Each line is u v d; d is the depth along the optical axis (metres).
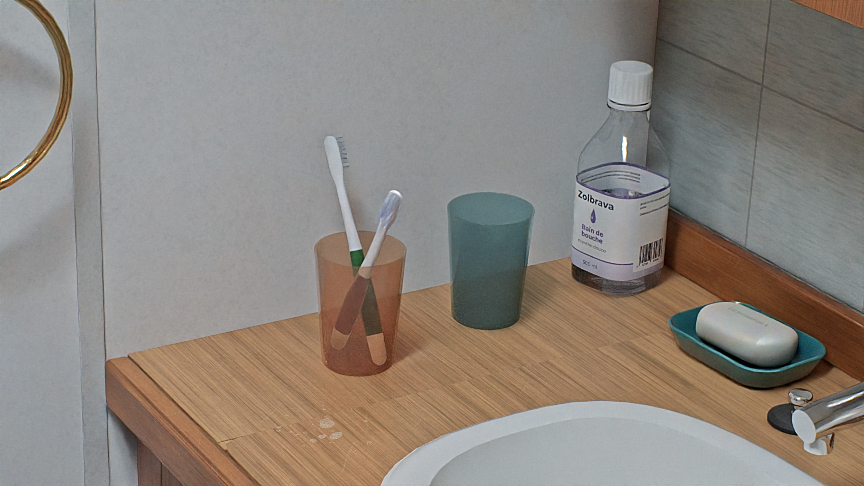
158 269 1.643
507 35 1.743
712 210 1.802
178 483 1.620
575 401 1.592
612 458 1.578
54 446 1.652
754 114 1.728
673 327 1.680
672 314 1.760
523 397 1.607
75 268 1.603
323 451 1.516
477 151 1.771
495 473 1.538
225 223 1.661
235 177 1.650
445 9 1.699
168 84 1.588
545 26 1.761
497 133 1.775
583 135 1.827
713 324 1.663
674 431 1.554
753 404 1.610
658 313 1.761
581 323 1.737
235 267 1.682
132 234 1.619
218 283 1.679
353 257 1.639
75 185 1.573
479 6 1.717
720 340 1.657
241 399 1.588
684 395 1.620
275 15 1.616
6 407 1.615
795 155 1.692
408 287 1.785
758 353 1.633
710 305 1.687
